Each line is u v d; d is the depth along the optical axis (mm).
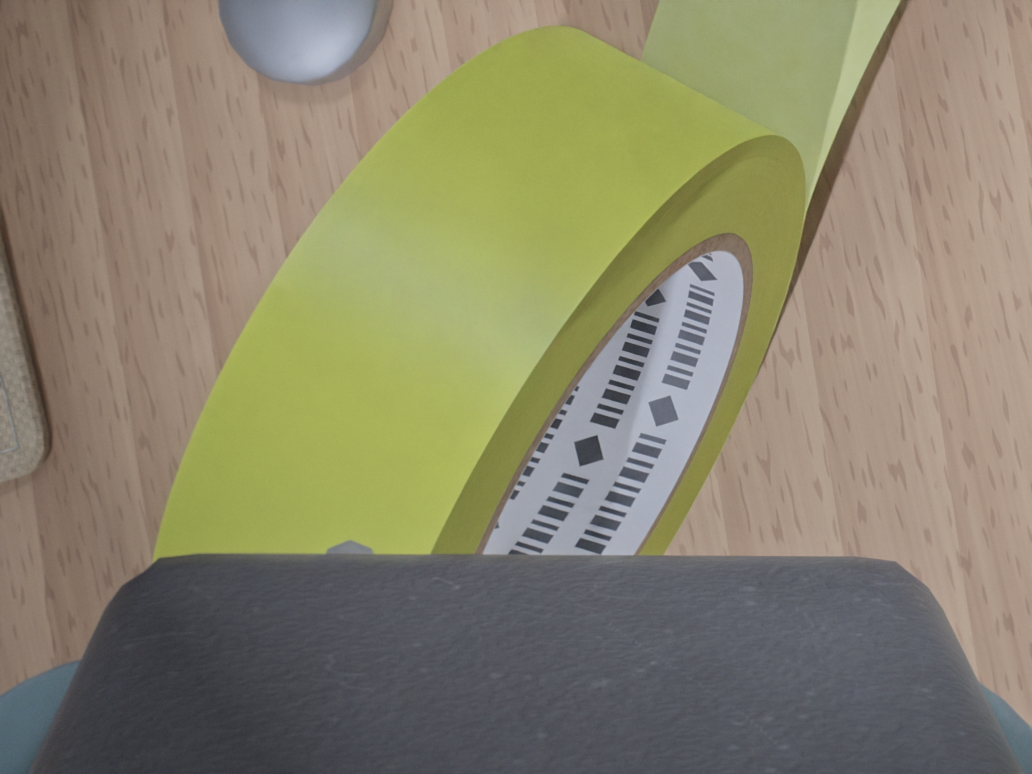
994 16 287
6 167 325
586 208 222
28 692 148
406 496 212
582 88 236
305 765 67
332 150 312
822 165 273
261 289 314
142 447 319
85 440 322
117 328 320
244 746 68
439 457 212
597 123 231
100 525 321
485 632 78
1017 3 286
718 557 87
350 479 213
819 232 293
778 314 289
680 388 282
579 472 285
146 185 319
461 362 213
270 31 307
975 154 288
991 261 287
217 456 217
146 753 67
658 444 283
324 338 216
